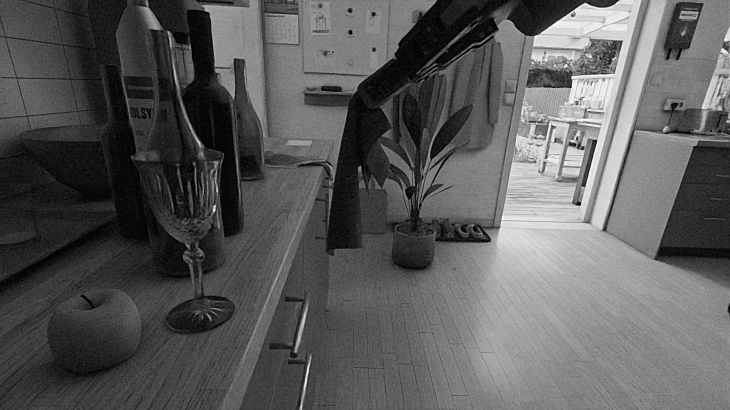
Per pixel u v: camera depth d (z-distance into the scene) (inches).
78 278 17.98
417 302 81.73
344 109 113.42
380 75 10.95
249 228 25.03
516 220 136.74
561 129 351.62
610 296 87.96
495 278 93.89
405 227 99.71
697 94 115.54
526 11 9.68
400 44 10.01
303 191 34.16
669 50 110.25
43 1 31.53
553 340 71.24
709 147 98.49
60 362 11.94
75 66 35.33
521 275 96.06
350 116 11.51
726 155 99.46
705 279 98.61
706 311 83.57
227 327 14.94
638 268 103.16
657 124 118.39
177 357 13.21
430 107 83.05
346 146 11.51
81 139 33.33
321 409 53.74
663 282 95.92
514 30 107.43
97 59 38.29
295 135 115.62
